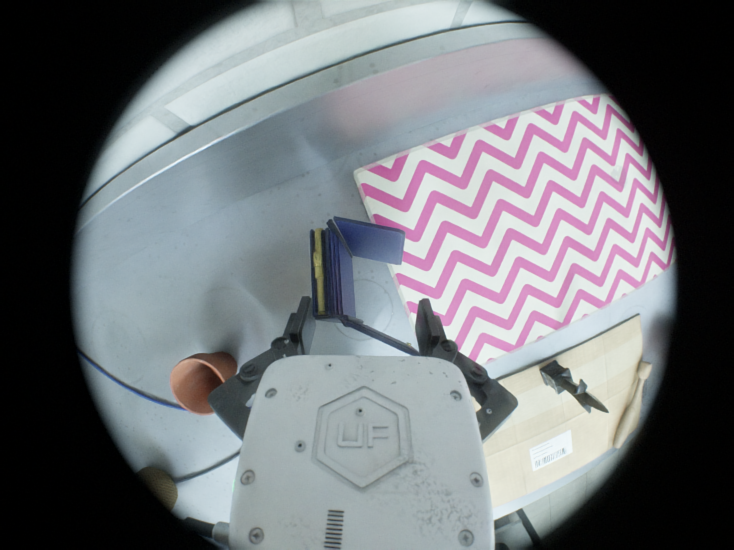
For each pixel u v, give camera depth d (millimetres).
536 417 365
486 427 123
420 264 328
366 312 337
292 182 312
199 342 334
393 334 343
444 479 87
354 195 317
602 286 343
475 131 309
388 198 316
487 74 222
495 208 323
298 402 110
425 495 82
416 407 109
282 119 183
